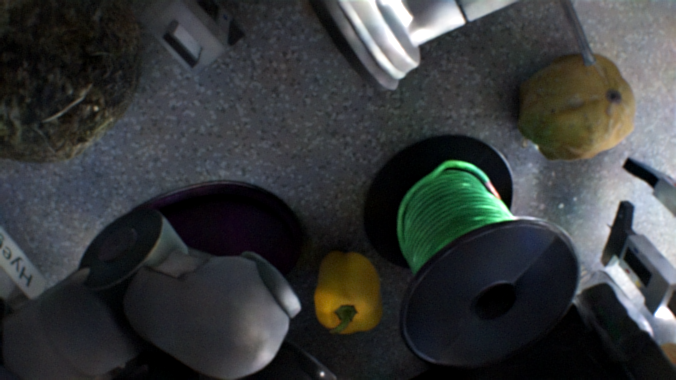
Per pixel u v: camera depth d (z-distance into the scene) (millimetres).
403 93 323
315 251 375
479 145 348
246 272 58
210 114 309
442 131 342
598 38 323
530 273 284
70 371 65
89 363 65
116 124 300
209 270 58
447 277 273
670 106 363
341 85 314
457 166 349
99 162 311
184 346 56
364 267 344
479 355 314
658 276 340
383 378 464
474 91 330
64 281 65
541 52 323
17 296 349
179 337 56
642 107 359
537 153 364
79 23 195
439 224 307
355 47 196
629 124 278
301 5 284
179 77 293
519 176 372
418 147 341
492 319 296
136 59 229
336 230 369
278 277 59
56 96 195
